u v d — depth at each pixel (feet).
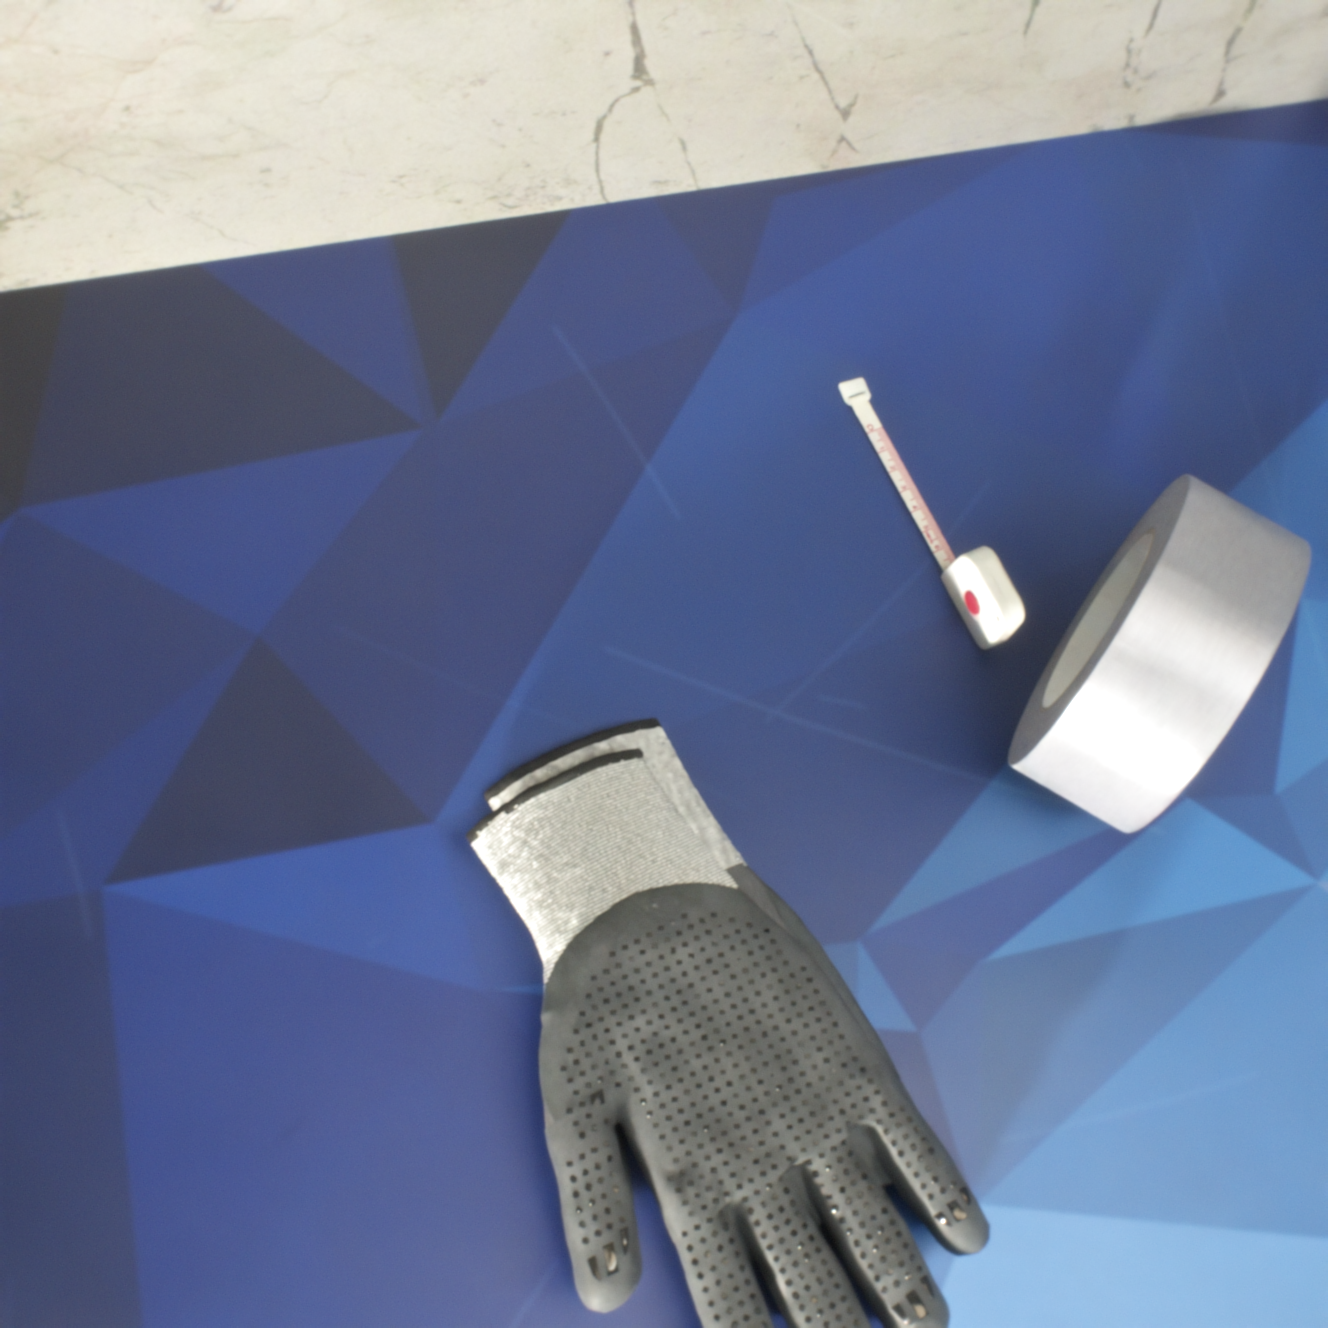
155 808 2.309
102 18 2.051
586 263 2.632
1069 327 2.694
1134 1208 2.296
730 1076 2.169
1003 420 2.632
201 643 2.385
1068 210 2.760
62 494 2.427
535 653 2.435
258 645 2.393
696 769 2.410
